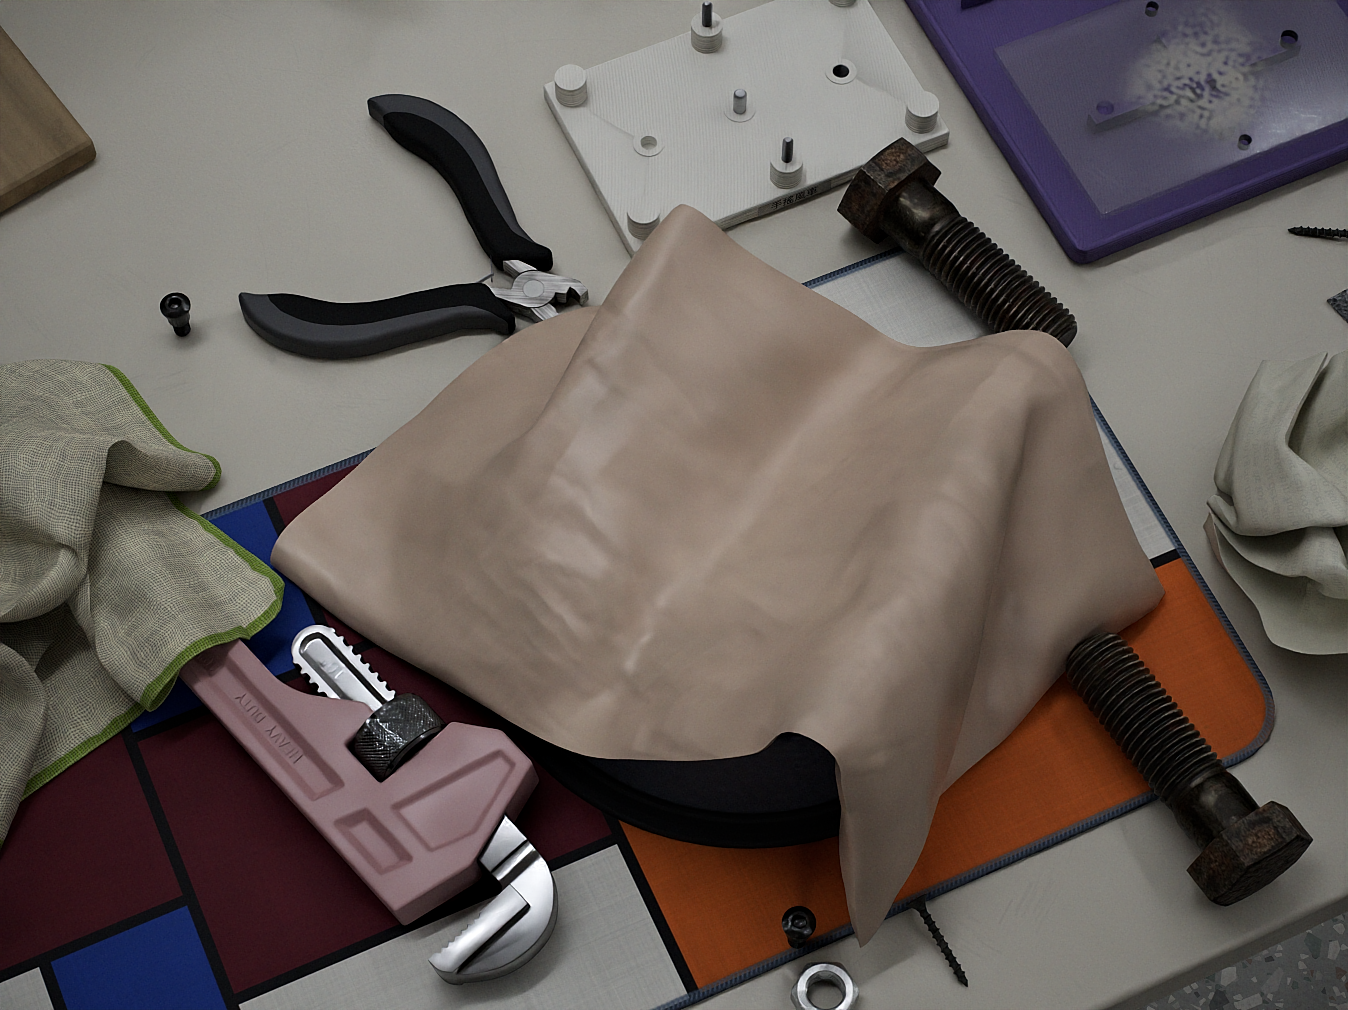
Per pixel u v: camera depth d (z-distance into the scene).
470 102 0.993
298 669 0.861
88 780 0.858
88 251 0.960
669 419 0.844
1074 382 0.845
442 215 0.968
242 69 1.000
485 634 0.843
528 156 0.981
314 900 0.838
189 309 0.928
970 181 0.976
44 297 0.951
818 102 0.983
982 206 0.970
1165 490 0.913
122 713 0.867
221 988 0.824
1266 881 0.834
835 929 0.834
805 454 0.858
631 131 0.977
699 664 0.809
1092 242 0.949
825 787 0.845
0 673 0.848
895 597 0.778
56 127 0.972
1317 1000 1.630
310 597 0.890
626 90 0.986
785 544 0.832
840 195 0.973
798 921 0.819
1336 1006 1.628
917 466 0.817
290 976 0.826
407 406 0.929
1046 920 0.838
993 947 0.834
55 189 0.973
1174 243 0.963
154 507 0.899
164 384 0.933
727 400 0.851
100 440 0.860
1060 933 0.836
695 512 0.846
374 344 0.932
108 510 0.881
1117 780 0.858
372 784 0.833
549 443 0.842
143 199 0.971
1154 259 0.959
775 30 0.999
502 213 0.955
